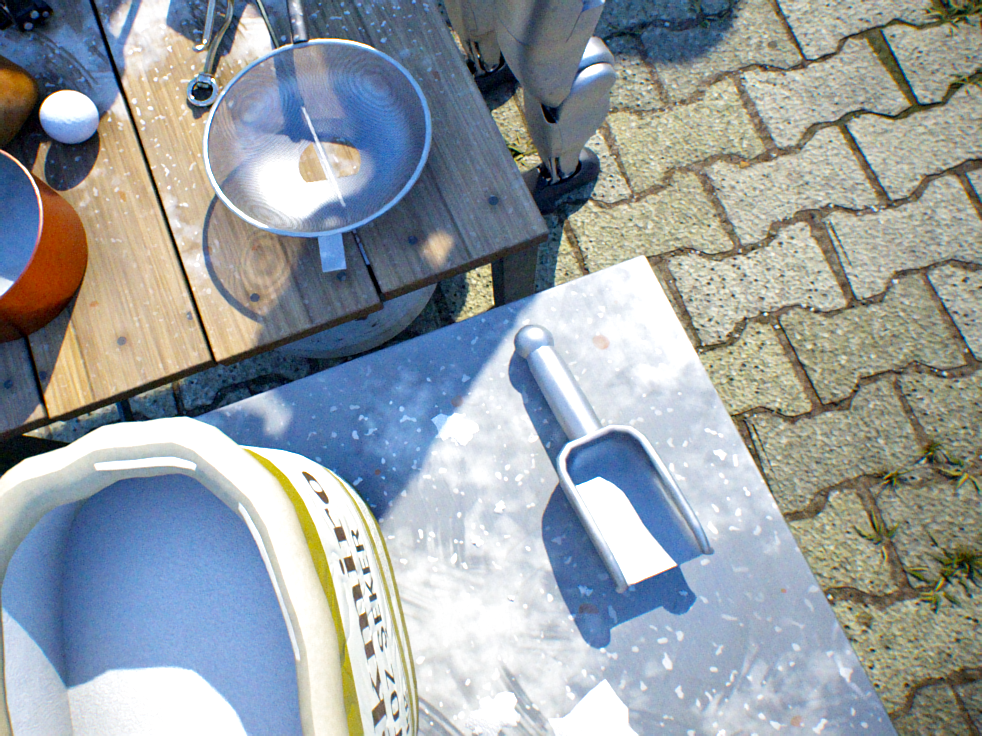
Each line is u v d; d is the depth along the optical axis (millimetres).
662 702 510
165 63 708
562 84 1041
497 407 572
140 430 343
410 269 628
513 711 521
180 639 397
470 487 561
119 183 684
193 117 690
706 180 1414
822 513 1253
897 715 1172
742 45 1467
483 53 1404
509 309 589
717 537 530
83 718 394
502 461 562
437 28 679
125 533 414
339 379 593
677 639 518
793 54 1449
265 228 598
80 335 653
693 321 1355
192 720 387
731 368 1326
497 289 803
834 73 1430
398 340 1418
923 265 1325
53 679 388
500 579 543
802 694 501
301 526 358
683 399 556
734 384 1319
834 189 1377
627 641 522
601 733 510
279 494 335
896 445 1262
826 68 1434
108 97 708
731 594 521
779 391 1306
